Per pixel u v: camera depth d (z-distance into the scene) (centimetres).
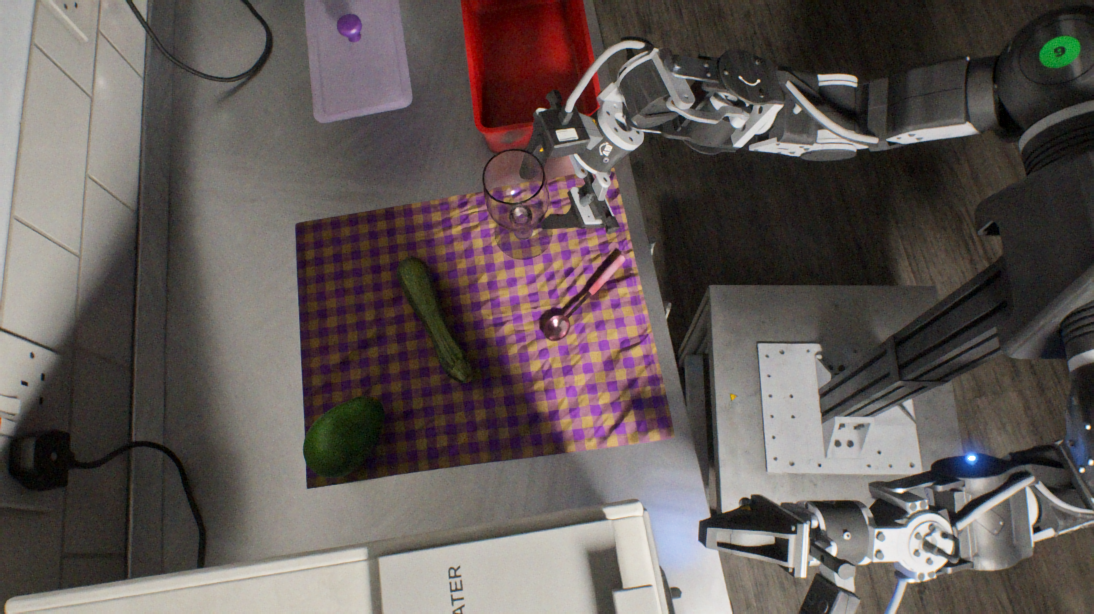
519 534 46.5
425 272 86.5
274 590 46.9
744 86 69.5
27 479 60.4
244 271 91.8
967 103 66.4
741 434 123.0
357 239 92.2
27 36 28.9
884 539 62.1
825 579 66.1
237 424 85.1
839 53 202.9
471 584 45.6
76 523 68.2
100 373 76.0
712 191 190.8
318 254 91.9
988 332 71.7
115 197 84.3
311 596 46.6
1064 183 55.2
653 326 86.0
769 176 191.3
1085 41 58.4
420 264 86.7
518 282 88.9
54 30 77.4
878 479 119.1
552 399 83.7
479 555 46.2
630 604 43.1
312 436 77.4
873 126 73.8
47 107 74.2
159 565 79.7
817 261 182.5
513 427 82.9
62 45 78.5
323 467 77.2
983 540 65.6
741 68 70.4
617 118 75.5
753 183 190.9
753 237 185.7
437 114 97.9
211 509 82.0
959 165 189.0
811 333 128.1
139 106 93.2
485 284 89.0
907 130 70.6
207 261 92.6
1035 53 60.9
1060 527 65.2
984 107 65.6
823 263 182.2
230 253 92.8
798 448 120.6
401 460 82.4
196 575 47.5
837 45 203.8
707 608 75.4
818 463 120.2
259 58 102.3
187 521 81.7
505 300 88.2
